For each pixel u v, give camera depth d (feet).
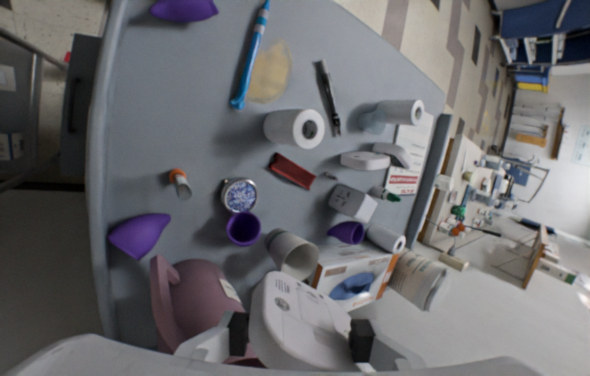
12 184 1.471
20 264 1.240
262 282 0.428
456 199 3.970
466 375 0.213
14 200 2.012
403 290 1.567
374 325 0.368
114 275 0.776
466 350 1.466
